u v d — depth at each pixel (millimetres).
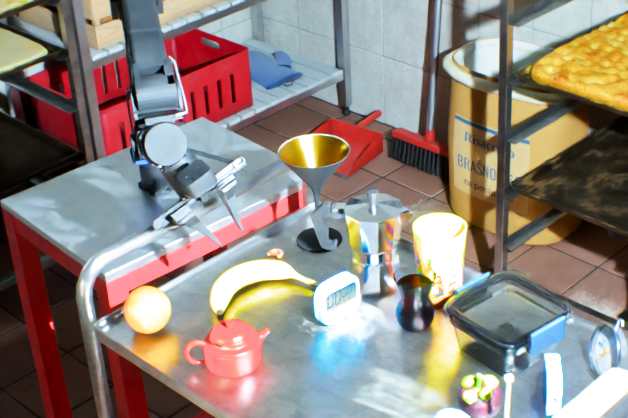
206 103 4072
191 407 3022
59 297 3470
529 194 3005
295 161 1998
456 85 3505
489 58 3651
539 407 1654
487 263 3500
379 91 4244
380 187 3911
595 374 1703
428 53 4002
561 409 1553
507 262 3499
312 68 4294
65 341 3285
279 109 4105
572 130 3397
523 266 3477
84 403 3057
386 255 1876
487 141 3480
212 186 1796
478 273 1923
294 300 1906
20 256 2260
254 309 1891
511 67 2887
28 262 2276
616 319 2973
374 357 1771
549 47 3631
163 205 2182
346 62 4258
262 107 4041
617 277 3404
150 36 1881
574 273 3432
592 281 3394
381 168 4017
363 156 4012
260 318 1869
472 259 3523
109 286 2013
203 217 2139
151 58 1859
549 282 3400
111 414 1959
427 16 3938
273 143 4211
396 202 1875
